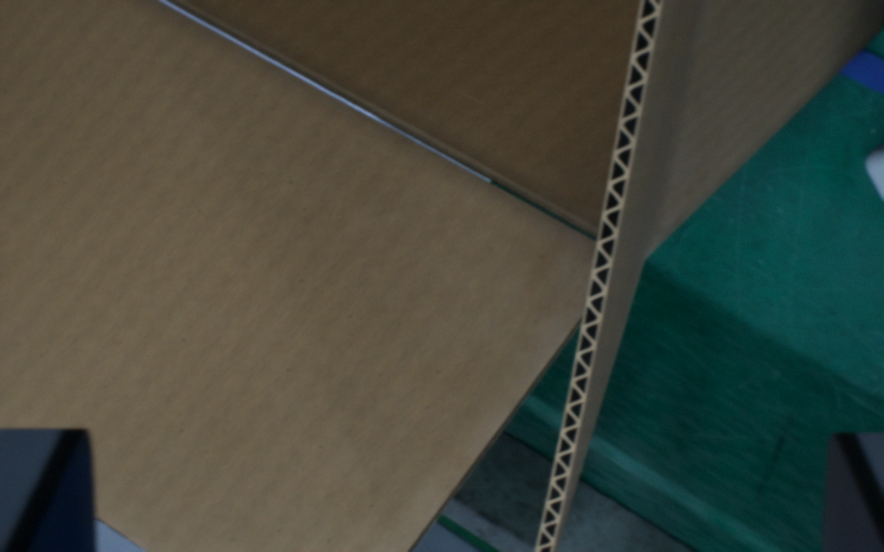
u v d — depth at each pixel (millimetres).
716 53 622
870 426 830
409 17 716
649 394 888
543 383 921
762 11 636
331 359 651
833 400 834
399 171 674
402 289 658
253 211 675
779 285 820
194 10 711
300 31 707
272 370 652
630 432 906
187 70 698
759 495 882
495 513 920
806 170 785
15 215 684
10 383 661
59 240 679
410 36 710
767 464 871
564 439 514
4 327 669
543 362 642
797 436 854
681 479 903
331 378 649
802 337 826
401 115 685
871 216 779
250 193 677
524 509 923
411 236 664
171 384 654
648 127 486
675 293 852
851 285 800
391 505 630
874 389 819
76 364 660
